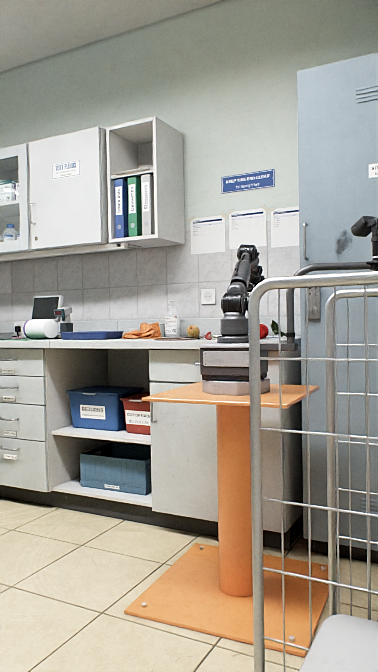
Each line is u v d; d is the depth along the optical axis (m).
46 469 2.861
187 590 1.973
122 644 1.672
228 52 2.933
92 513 2.818
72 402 2.949
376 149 2.094
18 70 3.641
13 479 2.965
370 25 2.590
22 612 1.869
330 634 0.841
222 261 2.983
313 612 1.809
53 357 2.910
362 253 2.129
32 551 2.370
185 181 3.077
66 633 1.738
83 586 2.045
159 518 2.628
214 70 2.974
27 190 3.182
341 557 2.252
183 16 3.053
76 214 3.012
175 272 3.123
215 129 2.981
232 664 1.564
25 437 2.915
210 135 2.996
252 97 2.876
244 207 2.915
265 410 2.275
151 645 1.664
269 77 2.830
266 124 2.845
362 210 2.125
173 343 2.426
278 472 2.256
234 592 1.924
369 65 2.097
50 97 3.519
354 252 2.143
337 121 2.160
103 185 2.960
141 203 2.920
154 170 2.816
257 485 1.006
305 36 2.736
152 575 2.124
